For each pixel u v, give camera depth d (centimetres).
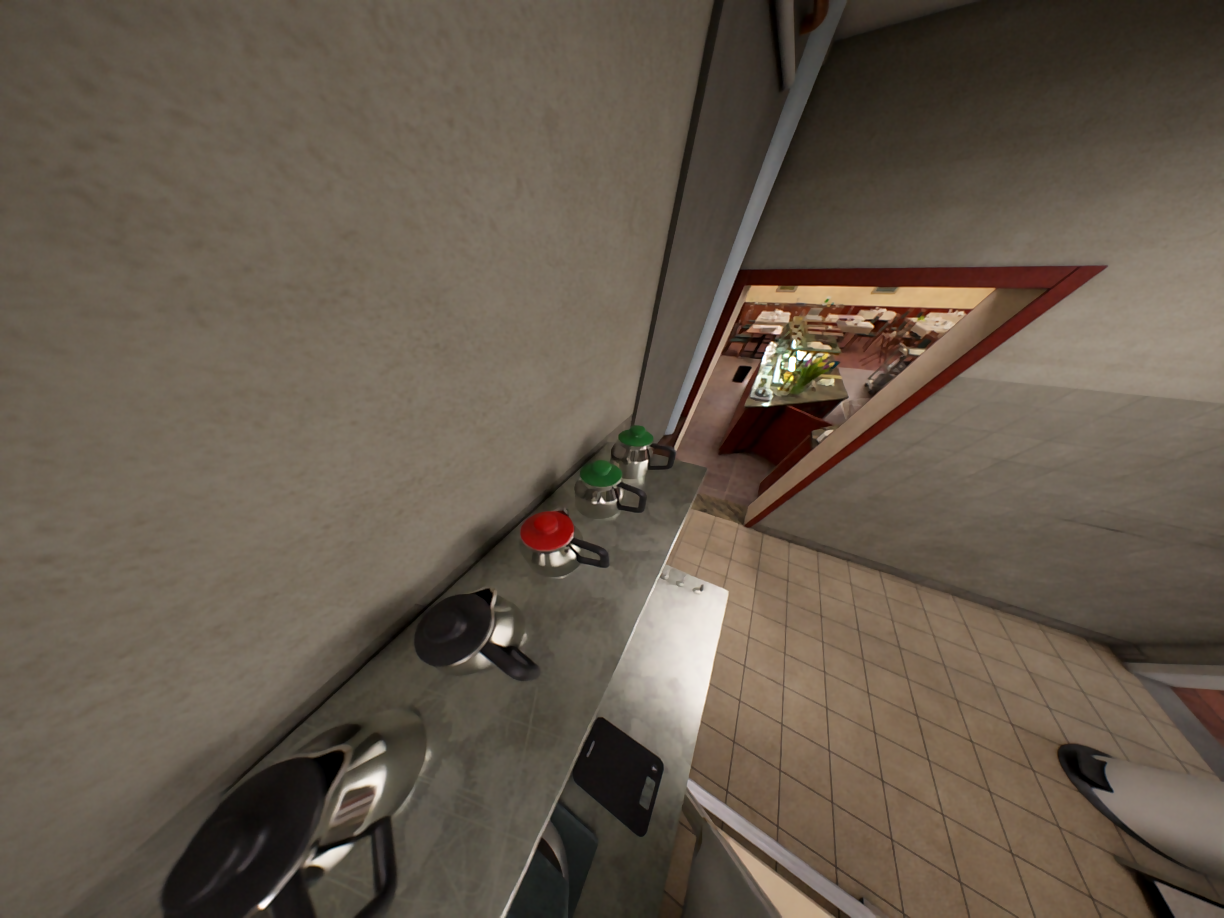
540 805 22.6
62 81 7.9
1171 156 58.5
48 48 7.6
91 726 14.7
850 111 71.2
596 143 24.3
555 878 48.0
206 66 9.4
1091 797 109.7
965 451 116.1
